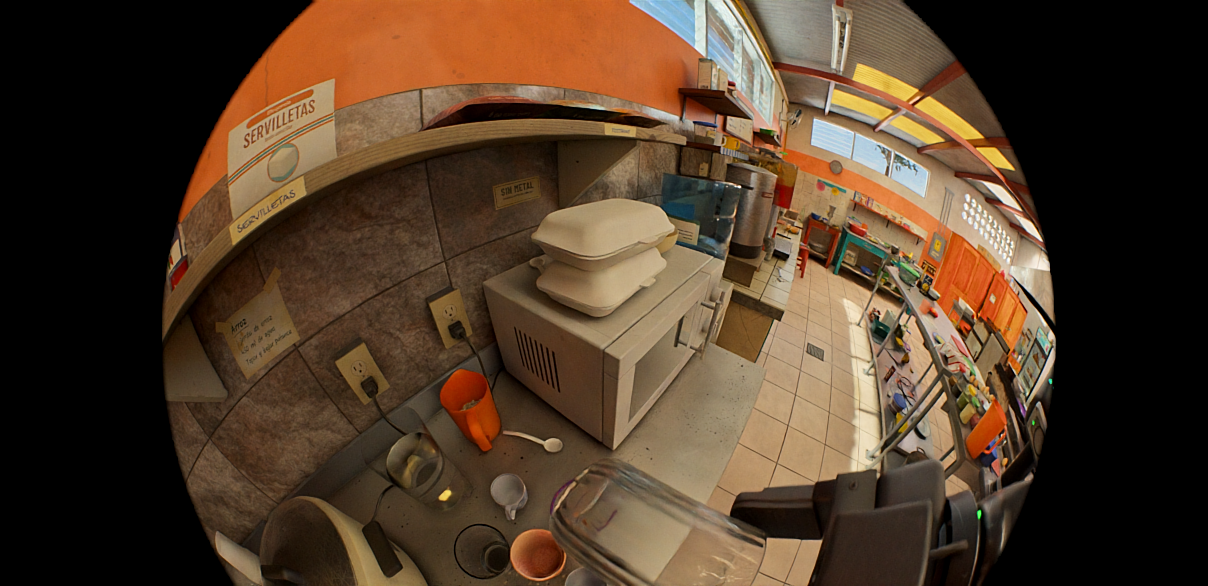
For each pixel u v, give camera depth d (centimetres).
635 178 86.9
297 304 25.5
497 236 56.9
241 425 14.9
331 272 29.9
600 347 38.7
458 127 18.6
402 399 51.2
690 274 57.3
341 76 12.9
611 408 44.8
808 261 410.6
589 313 42.4
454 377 52.2
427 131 16.6
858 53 67.4
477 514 41.7
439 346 55.7
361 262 34.3
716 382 69.6
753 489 126.0
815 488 8.9
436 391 56.9
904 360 166.6
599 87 55.4
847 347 222.5
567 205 64.7
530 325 48.2
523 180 55.0
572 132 29.3
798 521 9.3
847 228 343.2
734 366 74.3
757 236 103.4
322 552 13.4
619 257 39.8
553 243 37.6
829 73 126.4
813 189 376.9
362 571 15.5
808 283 334.2
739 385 68.7
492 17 24.6
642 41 54.1
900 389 144.3
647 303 47.5
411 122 29.4
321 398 33.4
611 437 50.5
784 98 256.5
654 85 69.7
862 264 375.0
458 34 23.3
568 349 44.0
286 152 8.1
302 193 9.8
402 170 33.2
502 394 65.1
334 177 11.8
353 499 36.7
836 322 258.3
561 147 55.8
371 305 38.9
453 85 30.6
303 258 24.2
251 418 17.7
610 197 81.5
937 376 76.8
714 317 59.6
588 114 34.5
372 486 40.7
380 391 42.0
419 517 38.6
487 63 32.1
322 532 15.7
